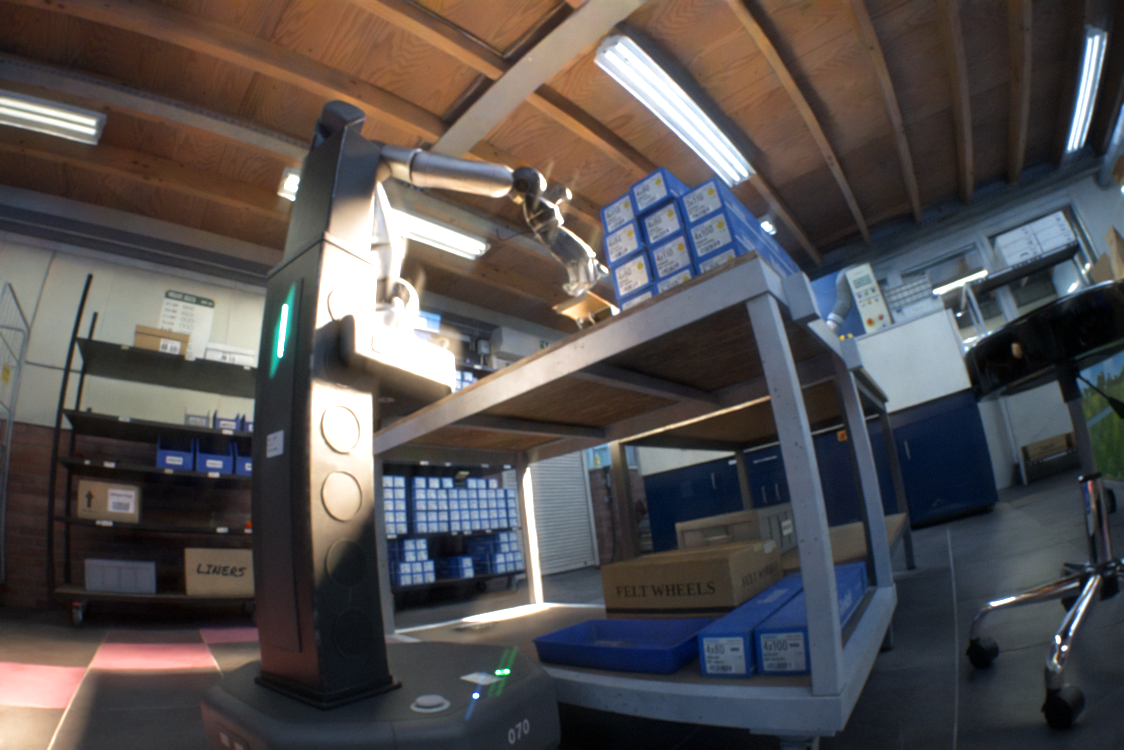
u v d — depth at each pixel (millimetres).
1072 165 2492
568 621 1267
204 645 1570
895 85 2429
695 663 714
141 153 2234
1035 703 401
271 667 521
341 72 2182
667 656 684
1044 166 2881
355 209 745
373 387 745
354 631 534
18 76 1117
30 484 1753
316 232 697
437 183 911
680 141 3082
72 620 1516
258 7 1653
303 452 558
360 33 1983
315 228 702
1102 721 258
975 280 3263
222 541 2618
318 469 562
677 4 2017
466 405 1043
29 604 1529
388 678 549
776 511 1479
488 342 5035
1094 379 1078
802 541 519
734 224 758
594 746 780
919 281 3097
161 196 2670
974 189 3461
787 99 2671
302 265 664
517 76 2224
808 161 3286
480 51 2131
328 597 518
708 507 3810
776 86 2567
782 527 1485
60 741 463
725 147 2828
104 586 1629
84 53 1415
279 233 3446
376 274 827
